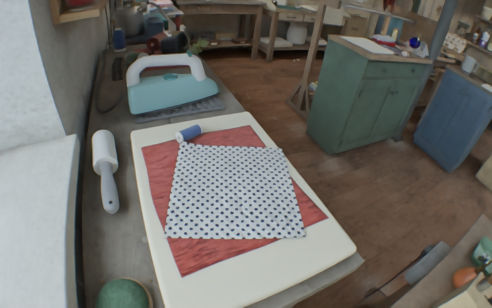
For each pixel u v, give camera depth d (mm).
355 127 1844
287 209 423
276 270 337
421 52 1728
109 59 988
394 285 1182
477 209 1670
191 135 529
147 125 631
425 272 597
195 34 3338
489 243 508
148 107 639
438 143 2039
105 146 477
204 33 3412
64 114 463
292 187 464
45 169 377
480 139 2696
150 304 299
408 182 1868
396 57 1509
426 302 412
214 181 456
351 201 1663
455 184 1903
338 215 1560
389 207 1642
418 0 4952
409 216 1585
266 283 321
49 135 436
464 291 296
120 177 484
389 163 2040
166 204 405
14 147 407
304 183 479
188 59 643
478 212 1643
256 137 575
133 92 605
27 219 295
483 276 308
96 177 475
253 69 3322
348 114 1727
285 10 3109
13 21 283
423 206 1668
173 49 953
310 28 4323
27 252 258
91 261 339
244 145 548
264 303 329
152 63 607
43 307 212
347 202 1653
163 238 357
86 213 406
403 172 1962
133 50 1090
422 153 2226
